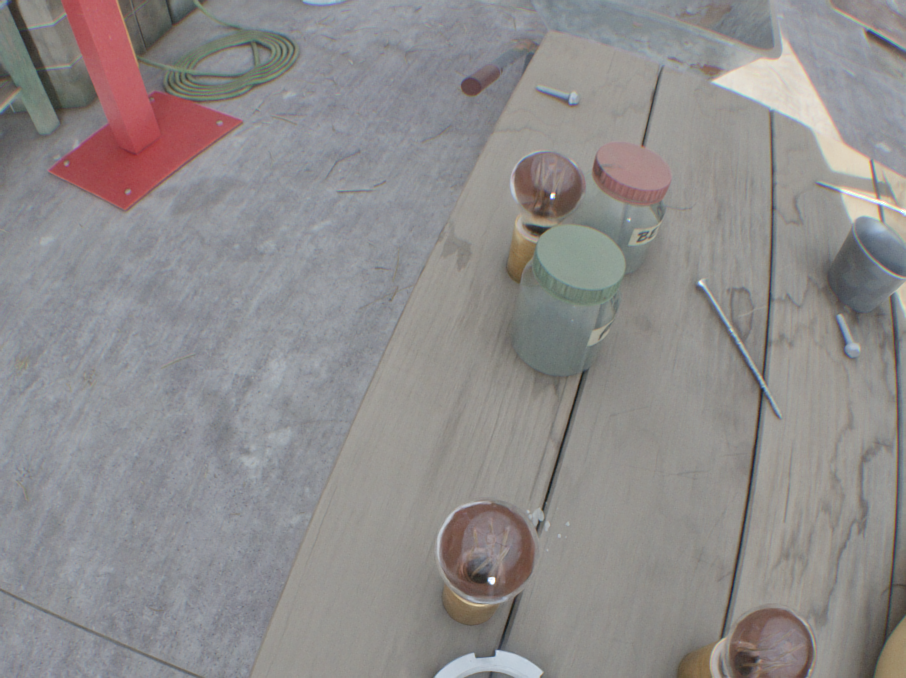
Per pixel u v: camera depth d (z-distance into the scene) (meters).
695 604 0.487
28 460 1.345
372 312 1.433
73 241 1.500
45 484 1.332
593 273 0.424
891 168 1.694
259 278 1.456
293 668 0.472
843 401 0.534
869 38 2.139
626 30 1.065
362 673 0.472
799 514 0.506
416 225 1.500
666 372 0.533
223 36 1.730
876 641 0.482
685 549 0.497
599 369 0.531
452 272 0.551
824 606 0.488
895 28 2.128
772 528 0.502
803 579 0.493
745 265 0.567
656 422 0.521
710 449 0.517
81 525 1.311
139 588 1.282
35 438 1.358
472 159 1.566
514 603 0.494
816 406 0.531
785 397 0.532
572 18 1.080
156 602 1.276
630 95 0.631
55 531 1.307
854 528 0.505
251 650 1.259
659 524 0.501
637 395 0.526
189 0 1.755
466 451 0.511
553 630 0.481
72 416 1.370
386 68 1.679
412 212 1.511
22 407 1.377
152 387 1.386
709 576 0.492
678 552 0.496
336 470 0.506
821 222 0.593
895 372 0.548
